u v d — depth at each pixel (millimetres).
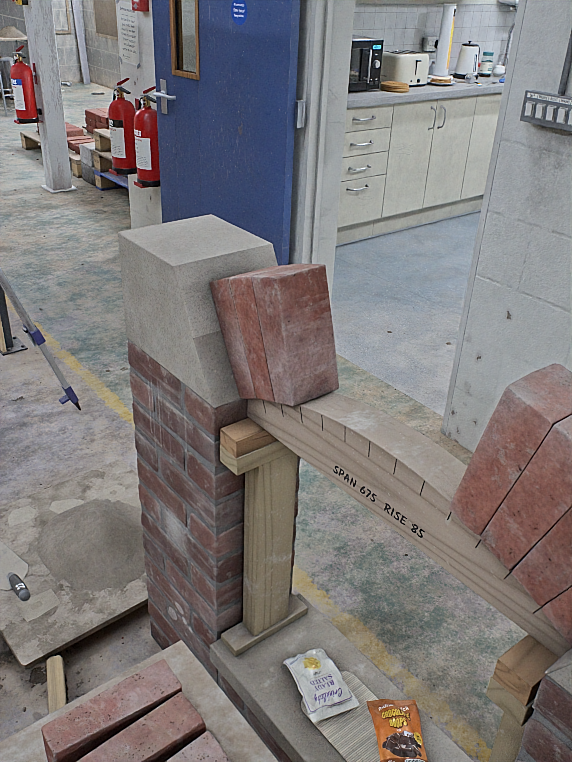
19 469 2523
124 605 1912
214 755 1070
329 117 2964
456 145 4859
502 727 989
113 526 2065
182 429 1389
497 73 5190
